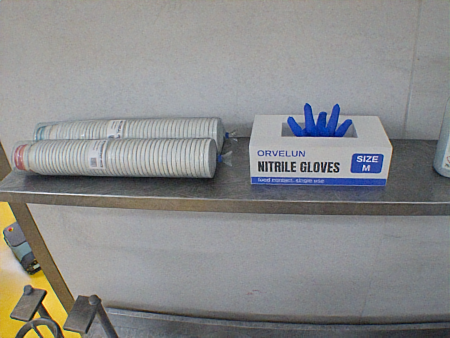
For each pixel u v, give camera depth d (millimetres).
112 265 1094
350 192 604
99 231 1017
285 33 662
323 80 702
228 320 1174
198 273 1058
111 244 1040
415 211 578
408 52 646
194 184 653
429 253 912
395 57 655
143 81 750
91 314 689
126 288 1150
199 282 1080
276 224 917
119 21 683
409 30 623
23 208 1009
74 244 1066
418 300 1021
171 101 768
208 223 943
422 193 585
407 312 1057
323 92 716
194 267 1045
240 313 1143
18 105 818
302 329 1042
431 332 997
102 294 1192
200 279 1072
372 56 662
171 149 632
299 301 1075
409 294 1010
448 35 614
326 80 701
